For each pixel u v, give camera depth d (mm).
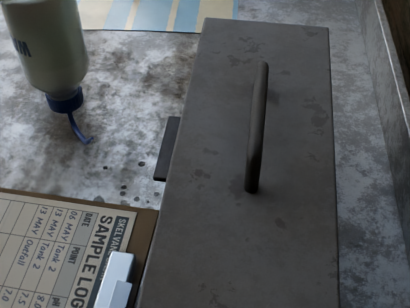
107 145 614
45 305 475
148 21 780
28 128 633
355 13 797
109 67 709
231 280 354
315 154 429
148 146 612
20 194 562
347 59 721
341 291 489
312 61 510
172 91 676
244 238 376
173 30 764
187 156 428
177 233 379
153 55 726
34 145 614
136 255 512
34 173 586
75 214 543
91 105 659
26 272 498
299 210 392
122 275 484
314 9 803
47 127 634
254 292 348
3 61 721
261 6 808
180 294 347
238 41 531
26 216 541
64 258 508
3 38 757
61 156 602
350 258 513
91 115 647
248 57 514
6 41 752
